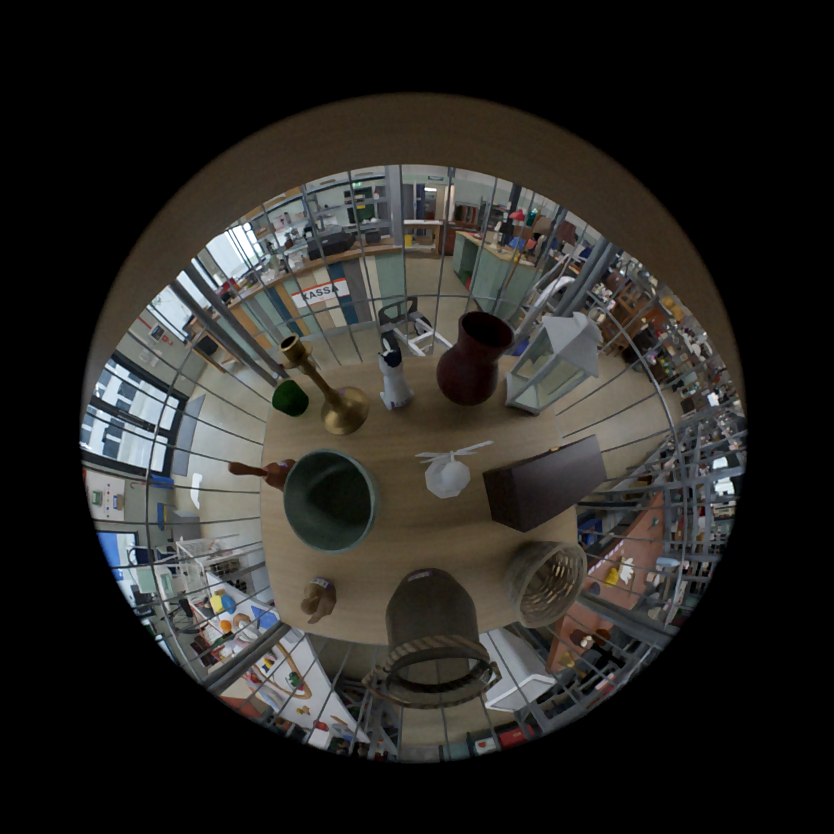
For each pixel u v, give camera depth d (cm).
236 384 159.4
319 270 97.7
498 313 179.0
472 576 22.7
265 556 22.2
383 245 96.9
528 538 24.5
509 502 20.3
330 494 27.3
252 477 118.6
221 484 112.7
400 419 33.0
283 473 25.1
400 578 22.9
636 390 162.7
